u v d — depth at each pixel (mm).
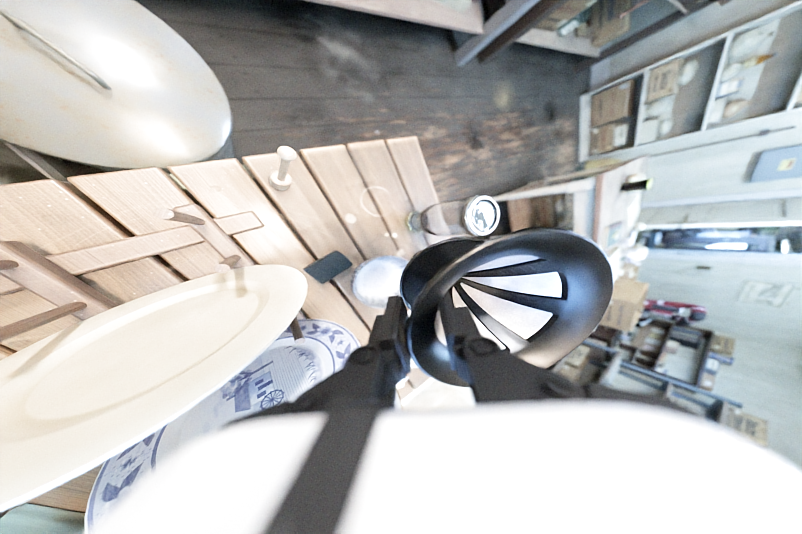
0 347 166
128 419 81
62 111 351
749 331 2651
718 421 1924
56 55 333
